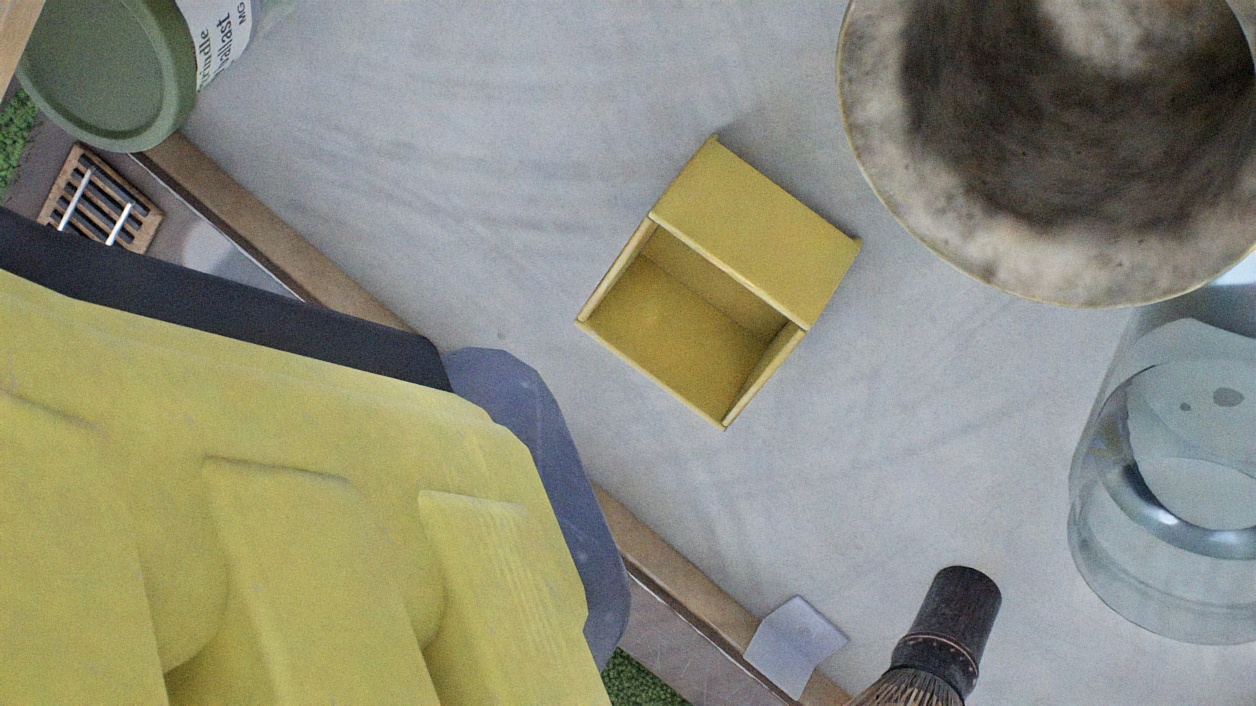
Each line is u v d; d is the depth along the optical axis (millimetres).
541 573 62
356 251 634
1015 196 406
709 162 528
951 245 400
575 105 558
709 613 645
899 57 388
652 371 541
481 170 589
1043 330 535
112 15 508
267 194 636
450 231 610
